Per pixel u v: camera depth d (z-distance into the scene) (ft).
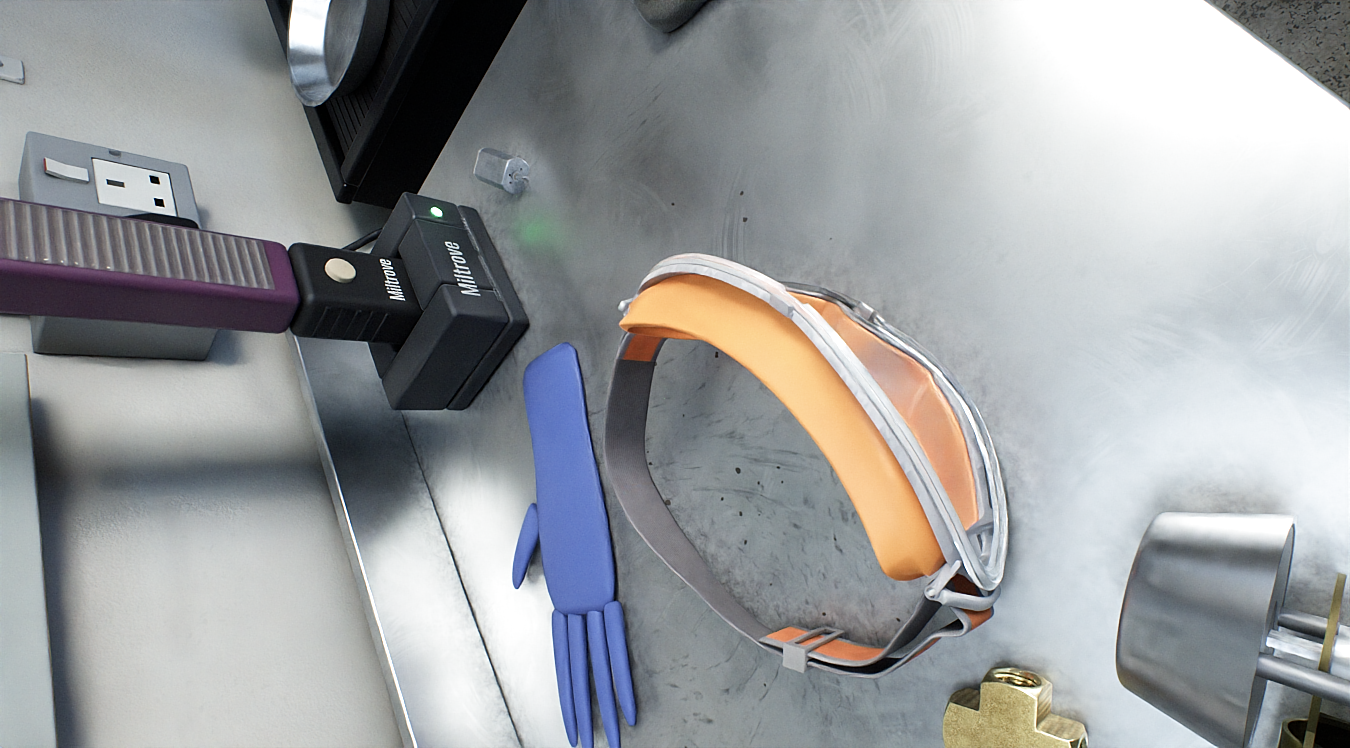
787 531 0.983
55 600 1.120
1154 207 0.713
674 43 1.146
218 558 1.307
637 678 1.159
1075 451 0.754
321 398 1.557
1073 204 0.762
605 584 1.173
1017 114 0.801
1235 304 0.669
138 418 1.375
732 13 1.070
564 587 1.230
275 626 1.295
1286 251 0.646
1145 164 0.719
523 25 1.412
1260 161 0.660
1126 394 0.725
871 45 0.921
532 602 1.340
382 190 1.931
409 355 1.324
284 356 1.675
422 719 1.265
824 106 0.964
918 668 0.858
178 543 1.281
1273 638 0.559
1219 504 0.673
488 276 1.355
